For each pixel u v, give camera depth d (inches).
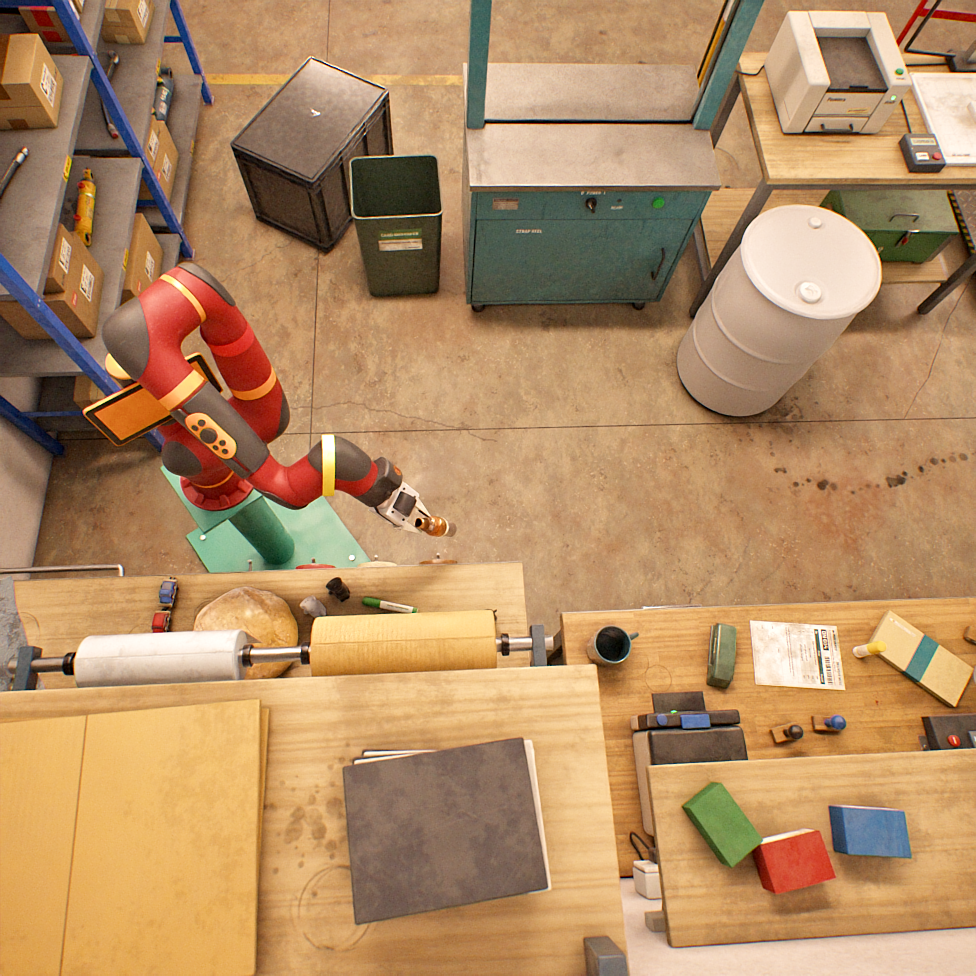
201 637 44.35
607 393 114.81
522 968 30.25
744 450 112.23
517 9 147.85
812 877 37.07
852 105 89.24
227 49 139.38
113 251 93.82
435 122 134.89
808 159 91.74
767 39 148.23
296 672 63.01
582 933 30.84
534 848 28.44
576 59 143.17
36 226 75.62
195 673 43.52
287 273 120.37
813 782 40.28
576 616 64.54
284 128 110.41
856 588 104.74
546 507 106.98
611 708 61.72
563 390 114.60
